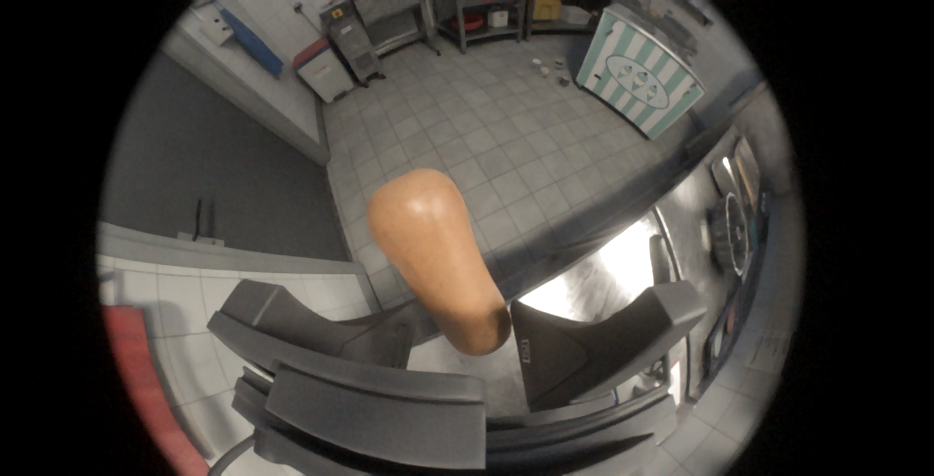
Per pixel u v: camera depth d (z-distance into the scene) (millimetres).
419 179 97
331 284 898
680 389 246
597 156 1216
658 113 835
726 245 211
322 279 847
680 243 312
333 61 1147
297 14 618
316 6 653
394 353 92
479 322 115
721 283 259
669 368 198
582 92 1292
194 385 115
